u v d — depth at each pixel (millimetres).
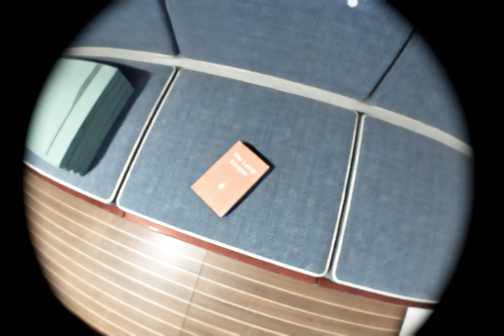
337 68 485
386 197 509
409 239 480
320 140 553
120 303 864
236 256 551
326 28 403
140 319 846
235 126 570
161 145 561
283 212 506
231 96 595
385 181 520
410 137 551
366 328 813
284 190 520
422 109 492
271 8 400
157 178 537
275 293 869
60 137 467
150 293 877
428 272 455
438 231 481
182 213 512
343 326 822
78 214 976
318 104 582
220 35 498
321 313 841
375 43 392
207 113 582
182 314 852
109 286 884
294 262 477
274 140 556
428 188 511
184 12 459
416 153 538
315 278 532
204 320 845
